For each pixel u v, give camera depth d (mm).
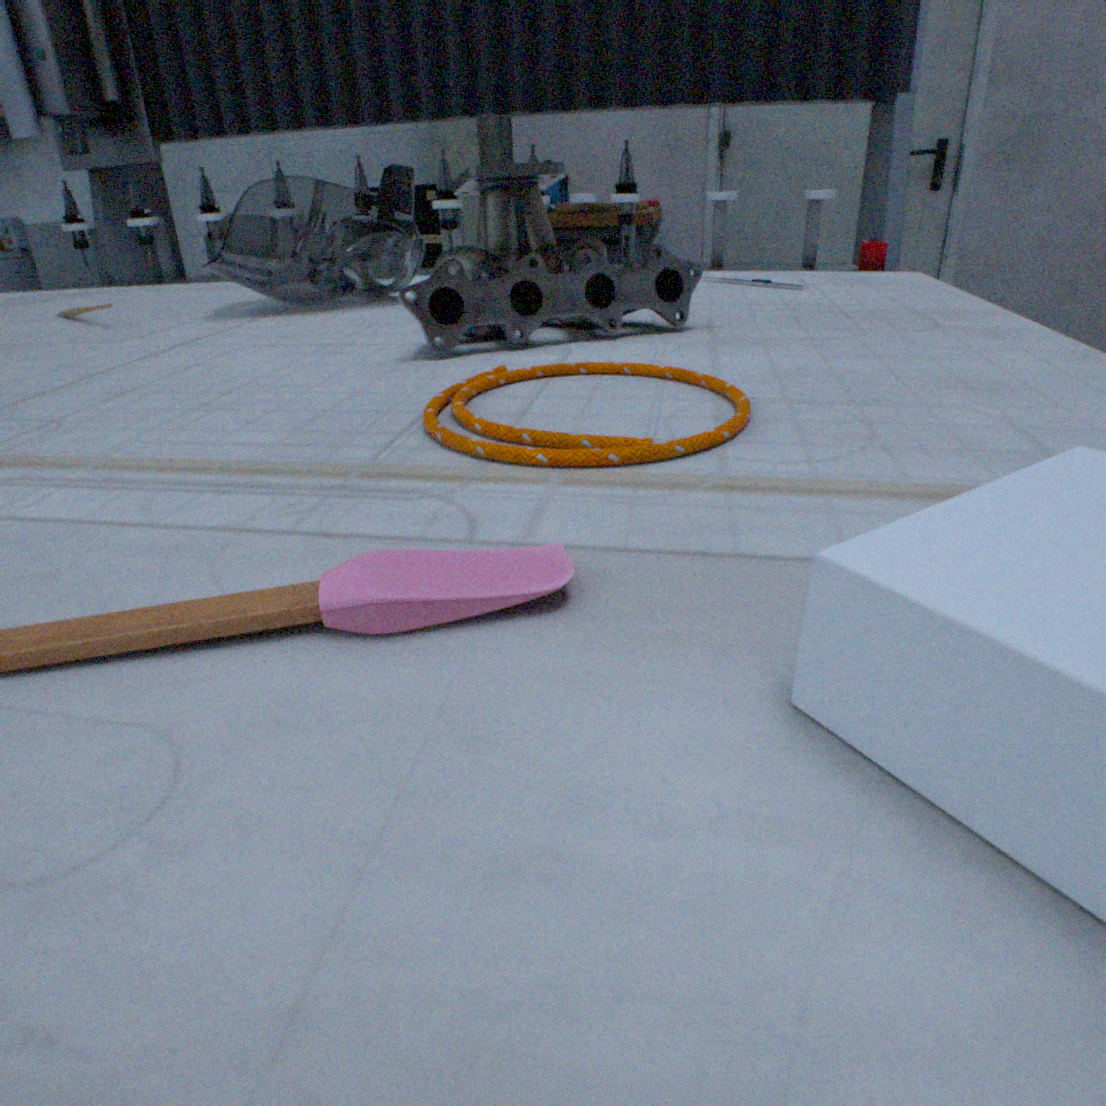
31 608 293
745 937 155
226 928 161
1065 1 2347
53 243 3307
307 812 192
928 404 508
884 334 735
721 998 143
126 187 1952
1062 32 2391
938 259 2811
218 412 553
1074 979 142
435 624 268
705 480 392
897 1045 133
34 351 843
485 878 172
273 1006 144
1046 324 2843
